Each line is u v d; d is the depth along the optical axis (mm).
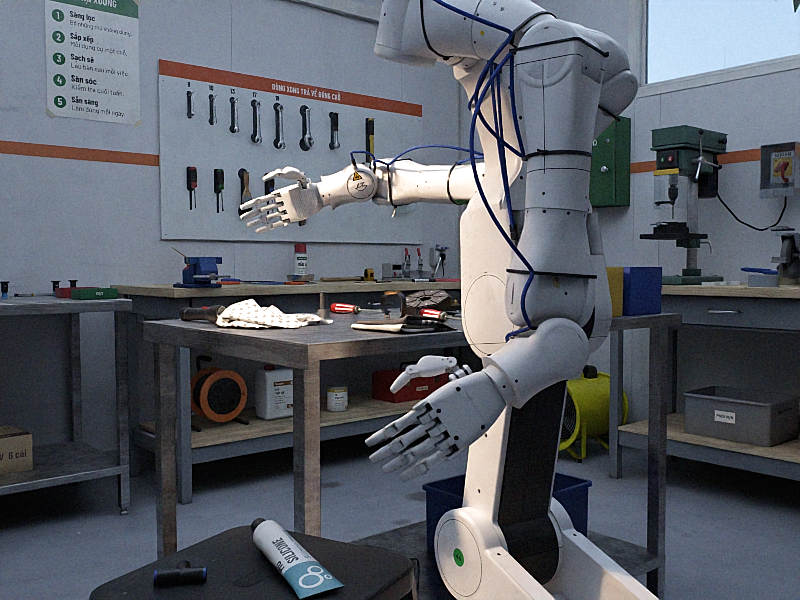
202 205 3907
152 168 3754
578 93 955
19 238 3380
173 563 896
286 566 843
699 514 3087
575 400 3817
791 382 3532
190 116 3850
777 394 3399
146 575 862
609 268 1924
